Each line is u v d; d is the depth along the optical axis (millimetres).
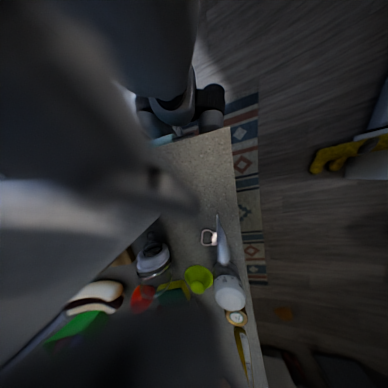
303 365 1634
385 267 1142
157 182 54
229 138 191
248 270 1365
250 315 304
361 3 761
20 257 74
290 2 775
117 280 337
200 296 312
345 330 1393
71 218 96
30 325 83
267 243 1231
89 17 127
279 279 1342
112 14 122
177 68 177
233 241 249
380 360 1422
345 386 1386
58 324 1303
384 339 1348
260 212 1136
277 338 1594
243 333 277
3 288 70
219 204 228
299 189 1032
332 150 824
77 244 94
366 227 1062
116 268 324
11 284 71
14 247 74
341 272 1211
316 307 1371
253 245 1257
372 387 1362
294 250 1212
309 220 1101
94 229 107
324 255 1183
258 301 1481
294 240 1179
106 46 150
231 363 362
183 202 56
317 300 1344
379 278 1178
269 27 801
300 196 1048
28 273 75
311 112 877
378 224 1046
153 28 131
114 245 126
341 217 1061
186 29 144
